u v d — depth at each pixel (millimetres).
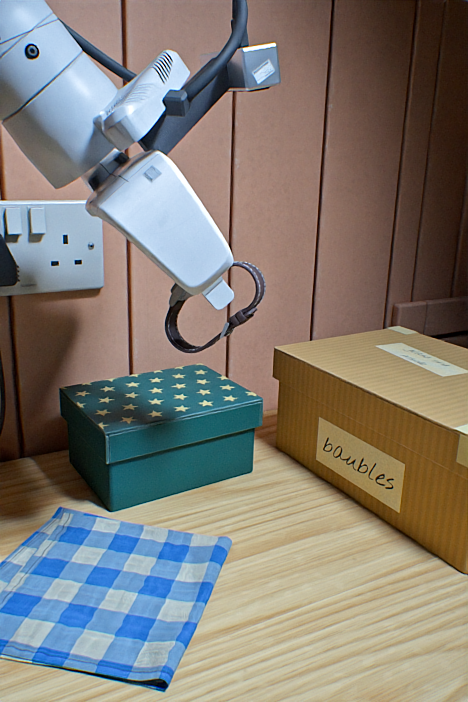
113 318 675
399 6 740
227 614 445
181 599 452
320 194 765
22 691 377
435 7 765
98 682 385
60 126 383
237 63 408
